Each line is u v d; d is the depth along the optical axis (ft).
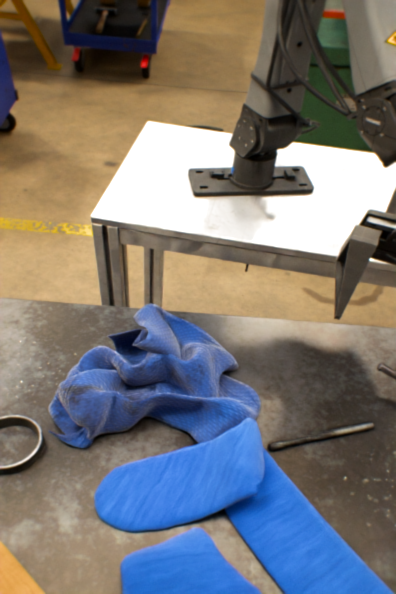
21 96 9.196
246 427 1.692
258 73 2.250
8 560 1.515
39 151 8.092
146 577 1.416
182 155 2.973
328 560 1.552
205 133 3.152
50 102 9.132
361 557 1.592
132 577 1.413
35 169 7.763
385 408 1.951
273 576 1.525
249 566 1.553
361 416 1.921
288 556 1.551
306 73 2.261
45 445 1.767
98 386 1.746
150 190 2.727
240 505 1.643
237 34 11.661
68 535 1.580
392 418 1.924
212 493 1.615
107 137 8.500
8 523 1.594
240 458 1.618
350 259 1.683
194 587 1.421
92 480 1.695
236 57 10.872
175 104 9.391
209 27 11.823
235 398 1.921
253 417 1.808
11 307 2.175
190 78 10.113
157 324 1.941
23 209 7.112
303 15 1.870
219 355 1.951
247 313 6.067
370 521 1.665
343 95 6.159
